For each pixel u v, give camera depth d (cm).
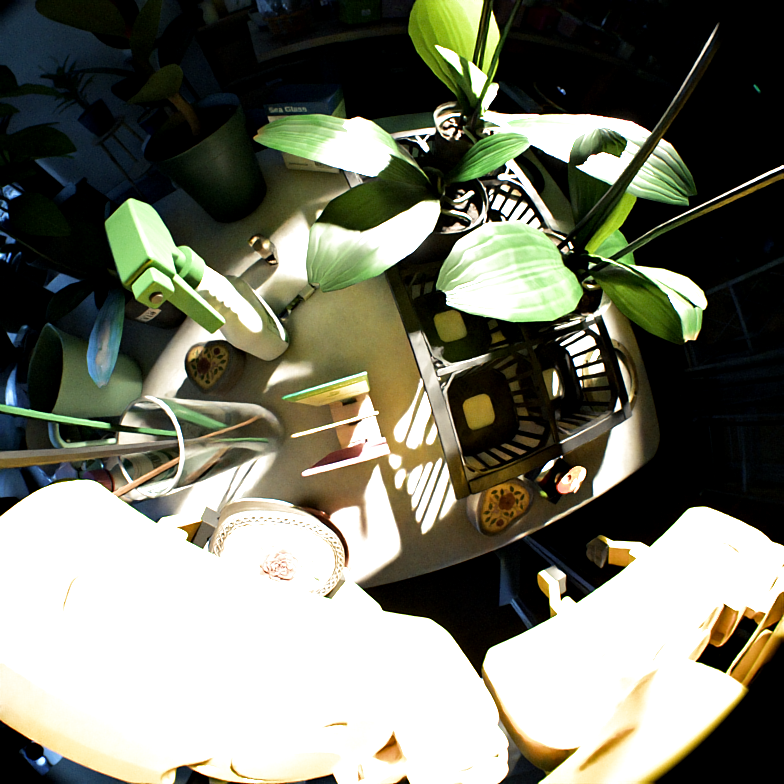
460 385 30.5
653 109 86.4
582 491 27.2
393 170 20.9
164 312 31.0
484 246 14.5
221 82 88.3
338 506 30.2
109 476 19.8
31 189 50.8
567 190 110.9
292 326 33.8
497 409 29.7
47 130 14.3
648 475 85.8
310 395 15.8
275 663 5.3
